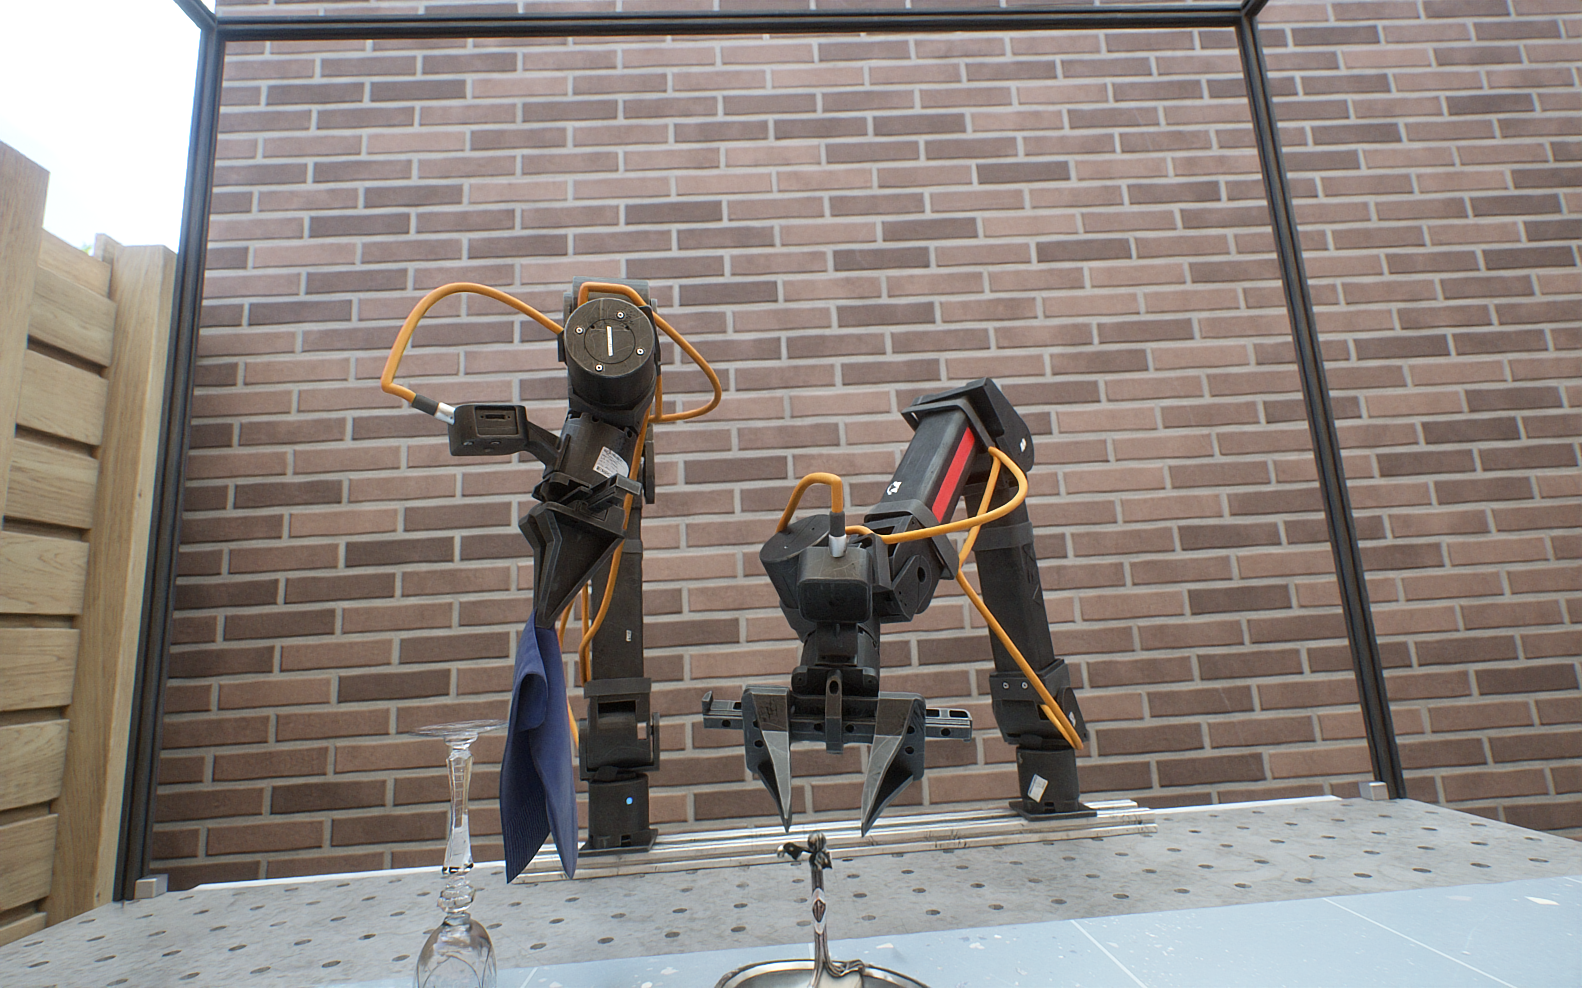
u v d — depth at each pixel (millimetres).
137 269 1347
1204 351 1580
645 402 564
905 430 1530
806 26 984
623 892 678
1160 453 1536
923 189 1630
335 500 1470
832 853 740
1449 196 1664
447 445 1496
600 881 715
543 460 560
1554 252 1647
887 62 1685
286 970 551
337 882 765
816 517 559
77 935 655
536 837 519
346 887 746
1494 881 576
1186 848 703
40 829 1150
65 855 1169
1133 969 468
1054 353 1570
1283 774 1427
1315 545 1511
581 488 512
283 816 1363
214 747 1381
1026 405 1547
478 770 1387
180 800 1363
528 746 522
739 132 1642
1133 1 1733
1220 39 1721
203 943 617
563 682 518
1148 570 1491
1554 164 1687
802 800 1394
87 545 1253
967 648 1453
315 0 1672
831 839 742
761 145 1638
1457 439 1561
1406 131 1691
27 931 1122
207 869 1343
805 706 493
